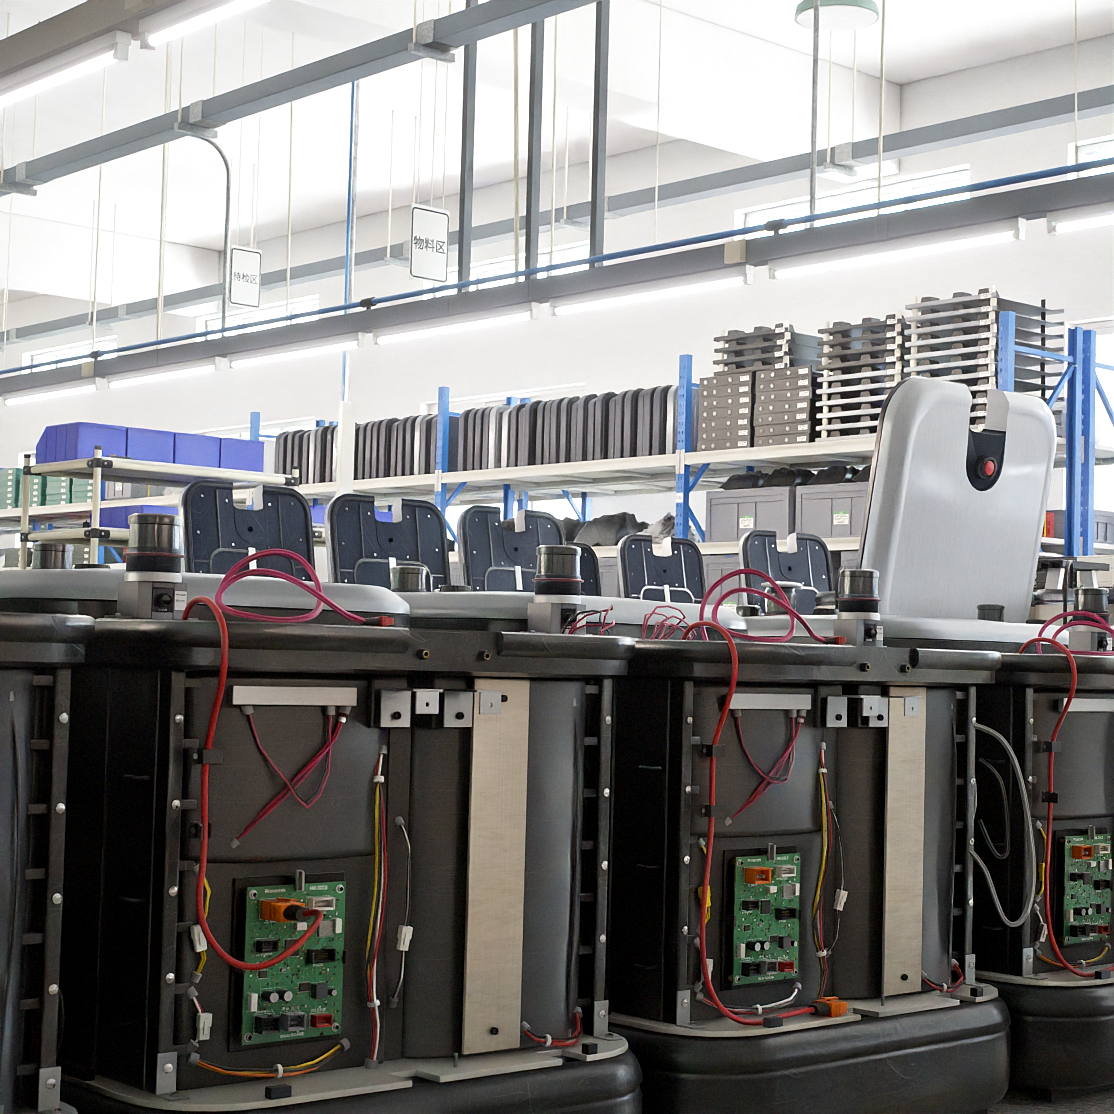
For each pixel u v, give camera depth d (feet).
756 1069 6.570
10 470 55.765
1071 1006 7.823
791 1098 6.659
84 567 8.866
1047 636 11.650
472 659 5.897
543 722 6.261
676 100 40.254
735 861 6.852
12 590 7.568
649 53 39.779
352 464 37.863
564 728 6.335
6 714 5.109
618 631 9.167
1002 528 14.121
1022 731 8.014
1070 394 32.513
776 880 6.986
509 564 26.015
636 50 39.544
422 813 6.025
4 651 4.928
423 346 57.288
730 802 6.835
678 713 6.745
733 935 6.840
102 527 25.668
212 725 5.413
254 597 7.892
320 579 35.077
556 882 6.295
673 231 50.073
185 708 5.538
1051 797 7.949
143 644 5.484
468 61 32.765
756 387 35.135
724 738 6.832
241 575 5.649
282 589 8.018
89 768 5.768
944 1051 7.212
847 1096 6.850
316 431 45.063
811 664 6.873
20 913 5.157
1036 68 42.327
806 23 31.520
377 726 5.845
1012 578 14.299
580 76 38.539
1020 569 14.355
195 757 5.437
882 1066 6.978
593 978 6.439
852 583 9.617
